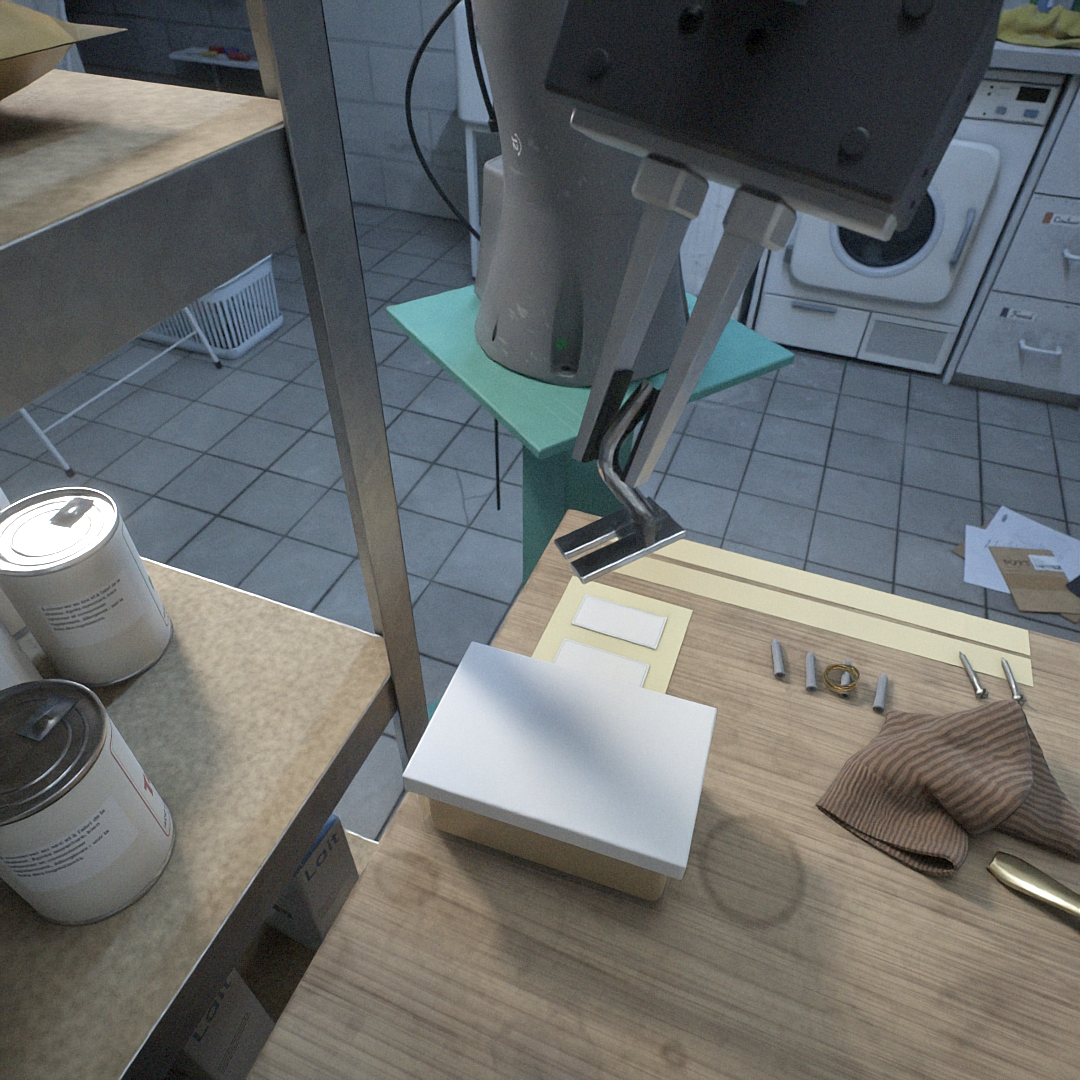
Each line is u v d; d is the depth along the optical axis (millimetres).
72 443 2145
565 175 674
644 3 194
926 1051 350
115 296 242
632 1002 363
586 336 753
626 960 376
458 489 2025
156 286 256
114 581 474
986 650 521
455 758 382
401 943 380
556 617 536
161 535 1878
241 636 546
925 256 2214
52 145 266
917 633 531
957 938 386
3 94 259
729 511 1978
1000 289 2194
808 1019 359
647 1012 360
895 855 414
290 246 3150
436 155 3230
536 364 775
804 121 185
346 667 527
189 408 2281
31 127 281
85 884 381
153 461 2092
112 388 2353
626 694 412
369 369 387
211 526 1905
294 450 2139
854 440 2216
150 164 254
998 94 1952
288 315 2715
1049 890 393
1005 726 435
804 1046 351
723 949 380
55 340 227
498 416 745
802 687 497
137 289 249
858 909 395
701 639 525
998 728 434
